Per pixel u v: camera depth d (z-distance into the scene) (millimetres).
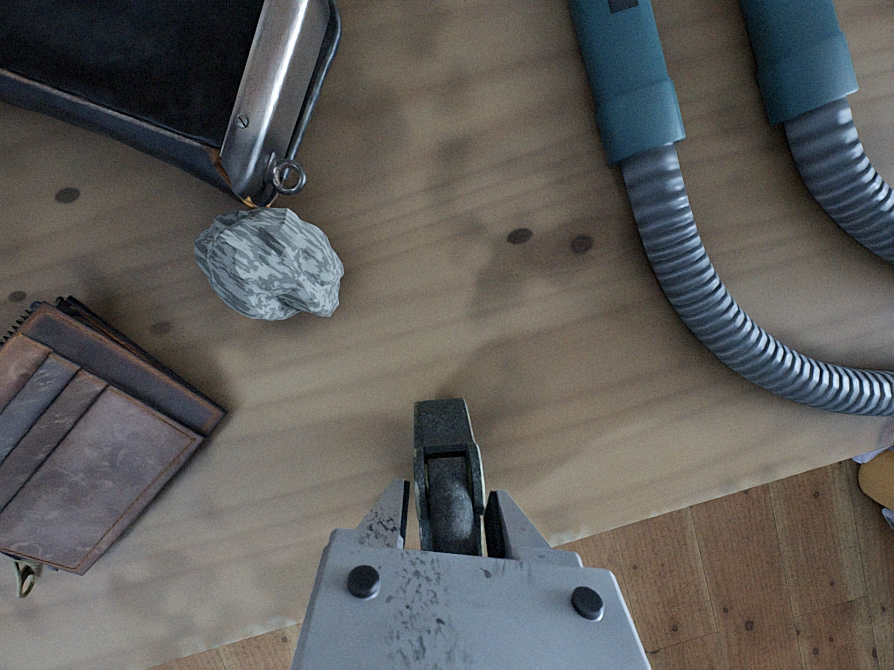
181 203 207
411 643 77
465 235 216
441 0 201
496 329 223
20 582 215
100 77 165
